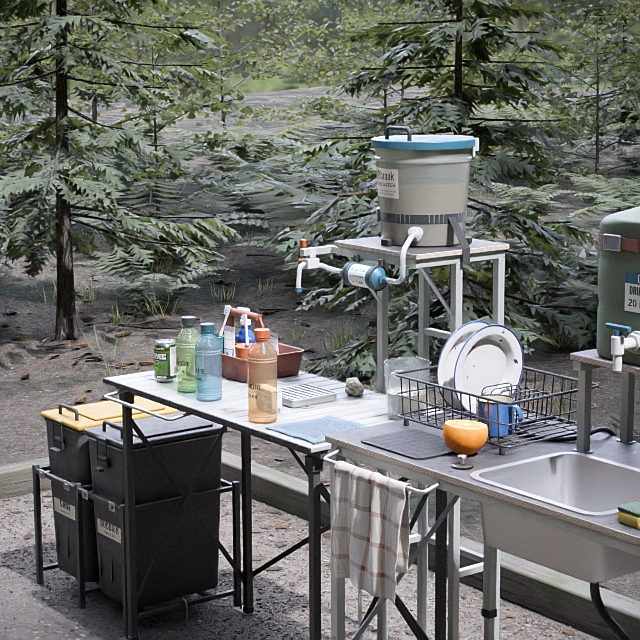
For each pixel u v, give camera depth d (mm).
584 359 3463
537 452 3537
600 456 3501
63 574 5297
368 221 8390
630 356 3366
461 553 4412
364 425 3971
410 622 4094
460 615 4904
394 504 3442
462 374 3731
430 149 4025
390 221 4121
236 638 4729
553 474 3497
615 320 3389
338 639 3763
